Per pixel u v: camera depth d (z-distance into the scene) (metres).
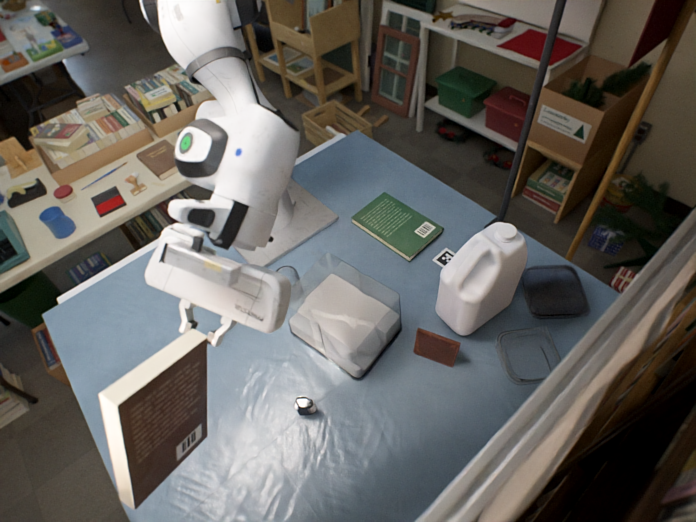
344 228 1.294
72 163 1.748
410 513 0.808
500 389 0.947
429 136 2.991
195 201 0.531
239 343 1.072
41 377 2.028
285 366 1.022
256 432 0.928
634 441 0.704
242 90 0.685
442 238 1.238
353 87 3.461
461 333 1.010
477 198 2.567
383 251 1.225
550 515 0.897
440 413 0.924
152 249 1.301
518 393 0.938
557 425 0.747
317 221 1.301
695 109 1.991
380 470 0.861
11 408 1.869
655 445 0.698
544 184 2.384
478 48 2.733
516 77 2.642
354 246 1.245
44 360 1.899
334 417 0.936
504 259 0.871
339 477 0.859
